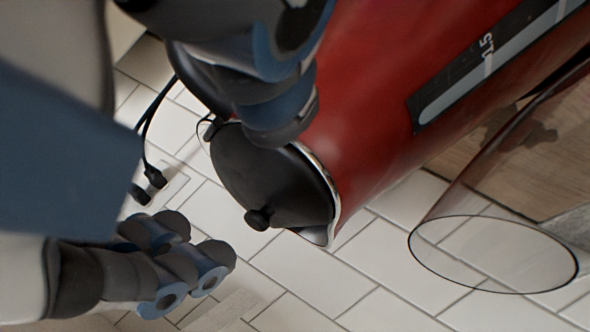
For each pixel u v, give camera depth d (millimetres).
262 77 62
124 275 75
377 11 126
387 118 138
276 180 168
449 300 319
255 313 380
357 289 346
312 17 56
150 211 420
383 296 338
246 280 384
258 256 380
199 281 104
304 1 52
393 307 335
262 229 209
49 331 289
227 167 196
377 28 126
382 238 339
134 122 436
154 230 113
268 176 170
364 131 141
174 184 410
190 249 108
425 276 326
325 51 134
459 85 135
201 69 155
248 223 216
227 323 351
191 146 409
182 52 152
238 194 224
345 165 150
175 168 412
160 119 423
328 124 139
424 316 326
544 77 158
